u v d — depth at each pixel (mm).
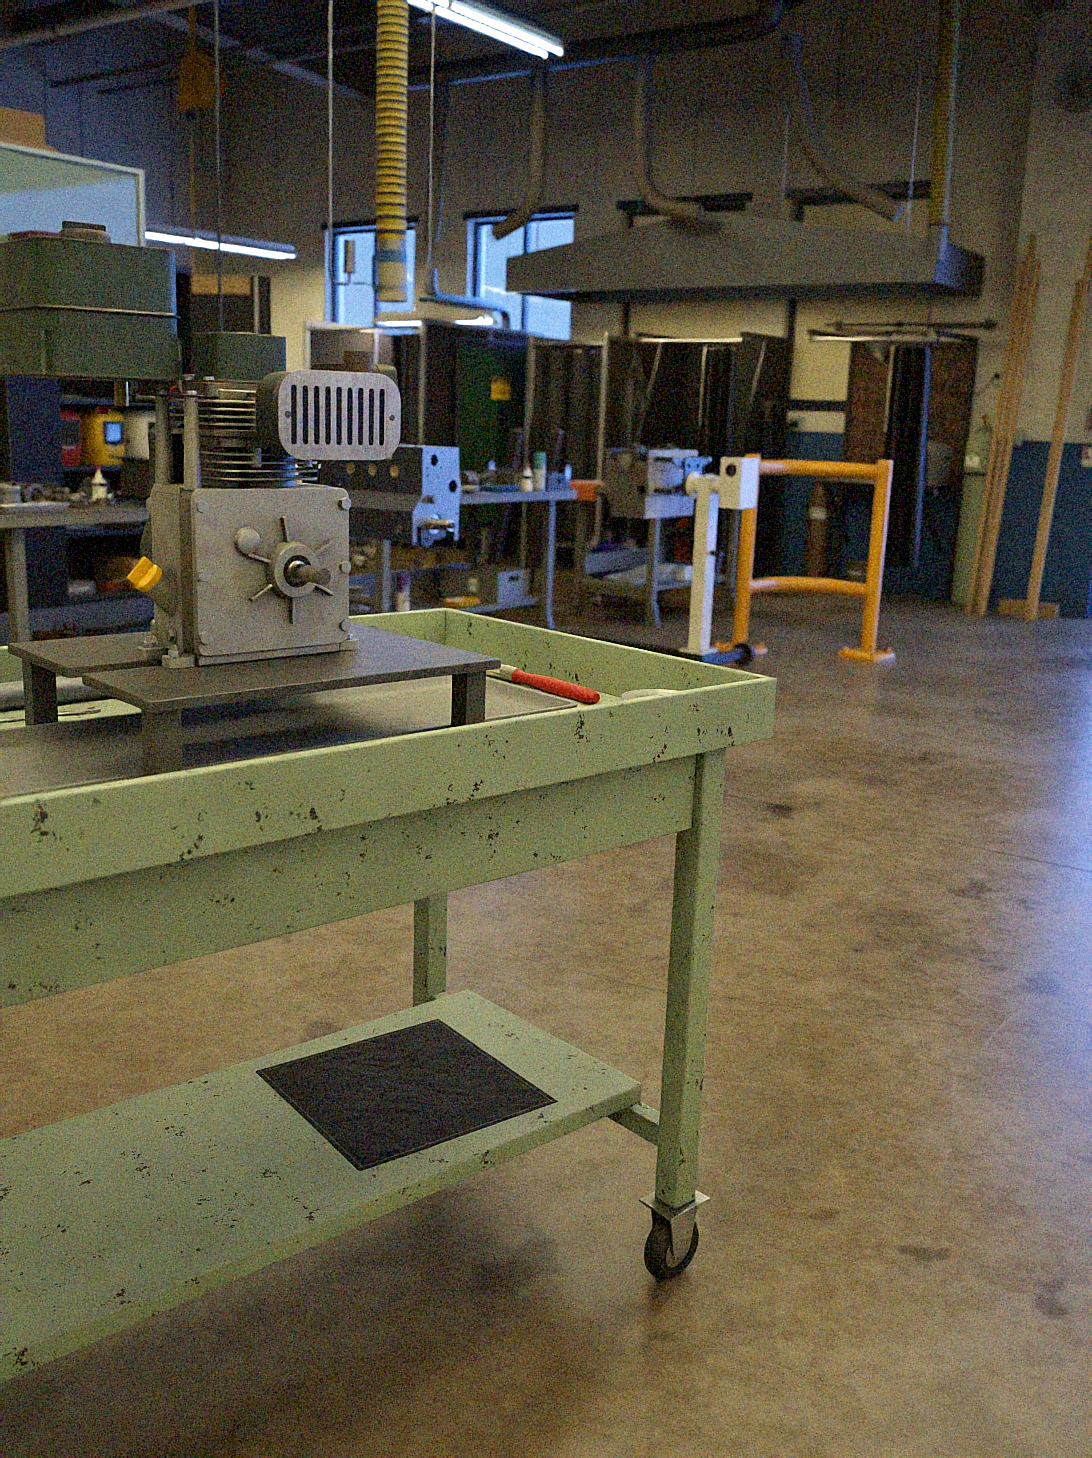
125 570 7512
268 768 1241
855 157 9758
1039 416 9079
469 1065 1986
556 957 3074
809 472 7228
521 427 11321
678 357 10677
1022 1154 2298
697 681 1826
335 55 11553
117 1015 2698
